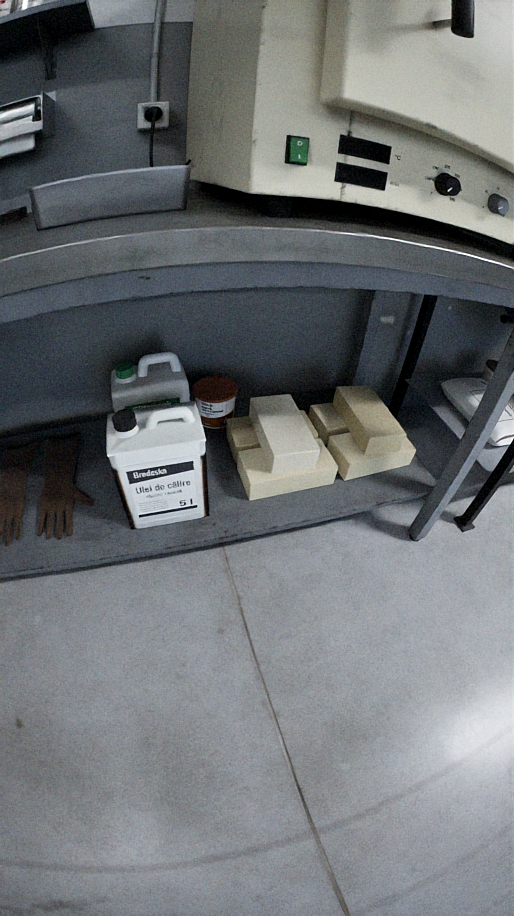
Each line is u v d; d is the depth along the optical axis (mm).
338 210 510
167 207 387
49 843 436
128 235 286
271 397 995
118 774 601
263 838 522
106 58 407
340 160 311
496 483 958
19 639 790
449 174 330
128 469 689
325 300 1105
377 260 367
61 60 369
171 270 351
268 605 931
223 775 627
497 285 423
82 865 414
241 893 414
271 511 893
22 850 399
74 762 601
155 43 400
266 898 405
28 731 629
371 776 623
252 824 546
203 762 646
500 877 344
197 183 745
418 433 1457
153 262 313
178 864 460
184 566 995
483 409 726
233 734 697
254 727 711
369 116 269
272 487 898
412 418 1526
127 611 889
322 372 1324
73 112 500
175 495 780
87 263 292
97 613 875
